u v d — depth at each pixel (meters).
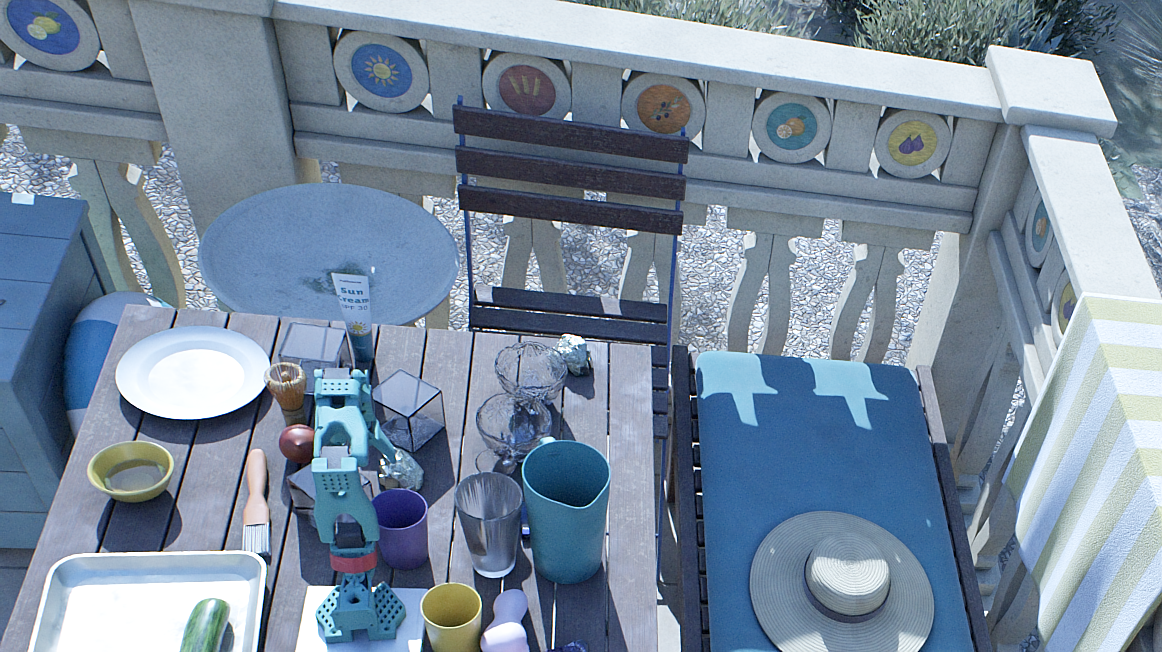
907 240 2.652
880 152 2.452
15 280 2.062
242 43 2.023
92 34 2.036
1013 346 2.532
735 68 2.220
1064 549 2.119
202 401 1.744
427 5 2.100
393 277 2.194
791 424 2.557
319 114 2.198
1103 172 2.313
